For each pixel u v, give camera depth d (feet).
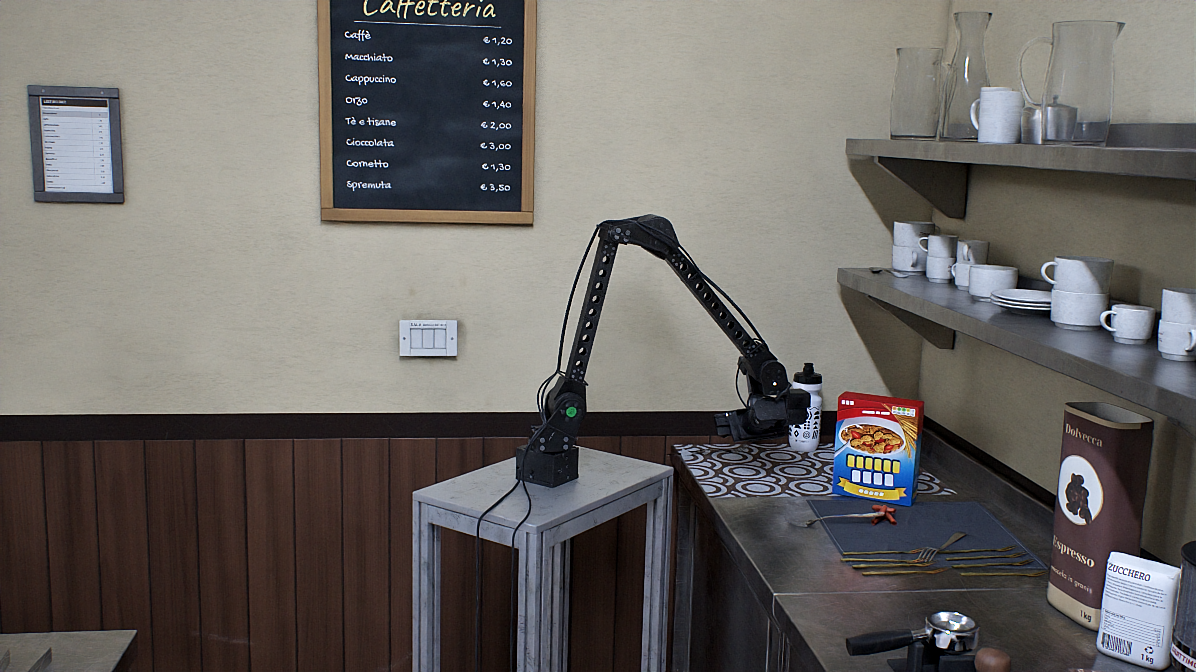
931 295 7.461
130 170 8.257
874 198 8.985
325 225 8.494
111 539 8.718
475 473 7.767
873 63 8.792
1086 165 5.437
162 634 8.896
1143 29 6.349
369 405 8.777
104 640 5.615
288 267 8.516
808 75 8.746
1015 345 6.100
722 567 7.691
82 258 8.325
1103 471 5.734
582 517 7.180
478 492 7.369
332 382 8.710
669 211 8.800
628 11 8.493
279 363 8.634
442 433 8.888
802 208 8.927
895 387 9.291
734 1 8.577
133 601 8.825
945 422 8.813
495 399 8.892
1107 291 6.225
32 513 8.610
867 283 8.240
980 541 7.113
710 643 8.391
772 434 8.233
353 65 8.278
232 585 8.899
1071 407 5.962
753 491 7.965
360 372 8.723
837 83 8.785
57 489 8.600
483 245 8.666
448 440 8.904
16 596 8.706
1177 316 5.422
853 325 9.151
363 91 8.318
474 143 8.482
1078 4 6.999
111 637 5.649
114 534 8.714
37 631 8.774
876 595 6.241
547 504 7.172
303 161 8.393
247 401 8.658
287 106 8.312
